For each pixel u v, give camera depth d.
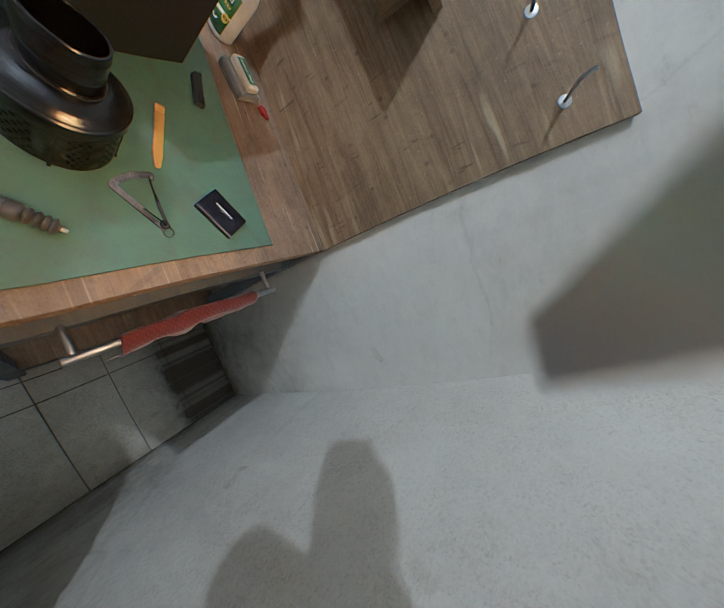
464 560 0.236
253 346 0.941
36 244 0.209
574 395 0.403
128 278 0.281
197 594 0.273
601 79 0.320
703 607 0.153
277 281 0.775
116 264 0.270
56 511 0.564
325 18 0.465
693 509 0.195
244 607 0.246
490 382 0.543
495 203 0.457
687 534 0.183
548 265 0.446
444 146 0.450
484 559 0.230
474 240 0.493
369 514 0.335
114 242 0.272
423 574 0.236
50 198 0.224
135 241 0.293
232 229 0.414
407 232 0.549
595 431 0.321
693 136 0.303
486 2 0.349
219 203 0.402
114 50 0.299
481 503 0.294
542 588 0.188
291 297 0.767
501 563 0.220
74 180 0.244
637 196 0.355
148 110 0.331
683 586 0.161
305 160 0.587
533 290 0.470
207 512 0.427
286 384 0.916
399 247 0.567
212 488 0.498
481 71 0.386
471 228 0.489
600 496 0.240
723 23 0.268
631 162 0.346
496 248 0.479
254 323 0.894
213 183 0.410
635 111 0.314
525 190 0.428
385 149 0.498
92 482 0.635
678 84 0.295
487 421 0.434
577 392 0.407
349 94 0.495
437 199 0.501
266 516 0.384
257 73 0.573
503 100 0.386
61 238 0.227
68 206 0.236
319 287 0.705
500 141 0.408
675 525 0.190
